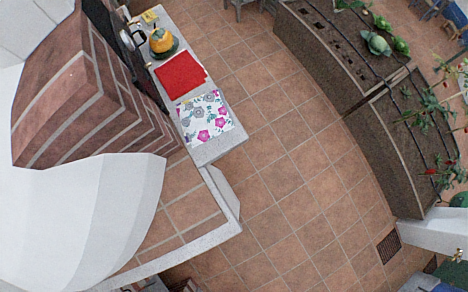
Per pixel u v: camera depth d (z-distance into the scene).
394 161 1.187
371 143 1.379
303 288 1.361
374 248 1.395
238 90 1.684
